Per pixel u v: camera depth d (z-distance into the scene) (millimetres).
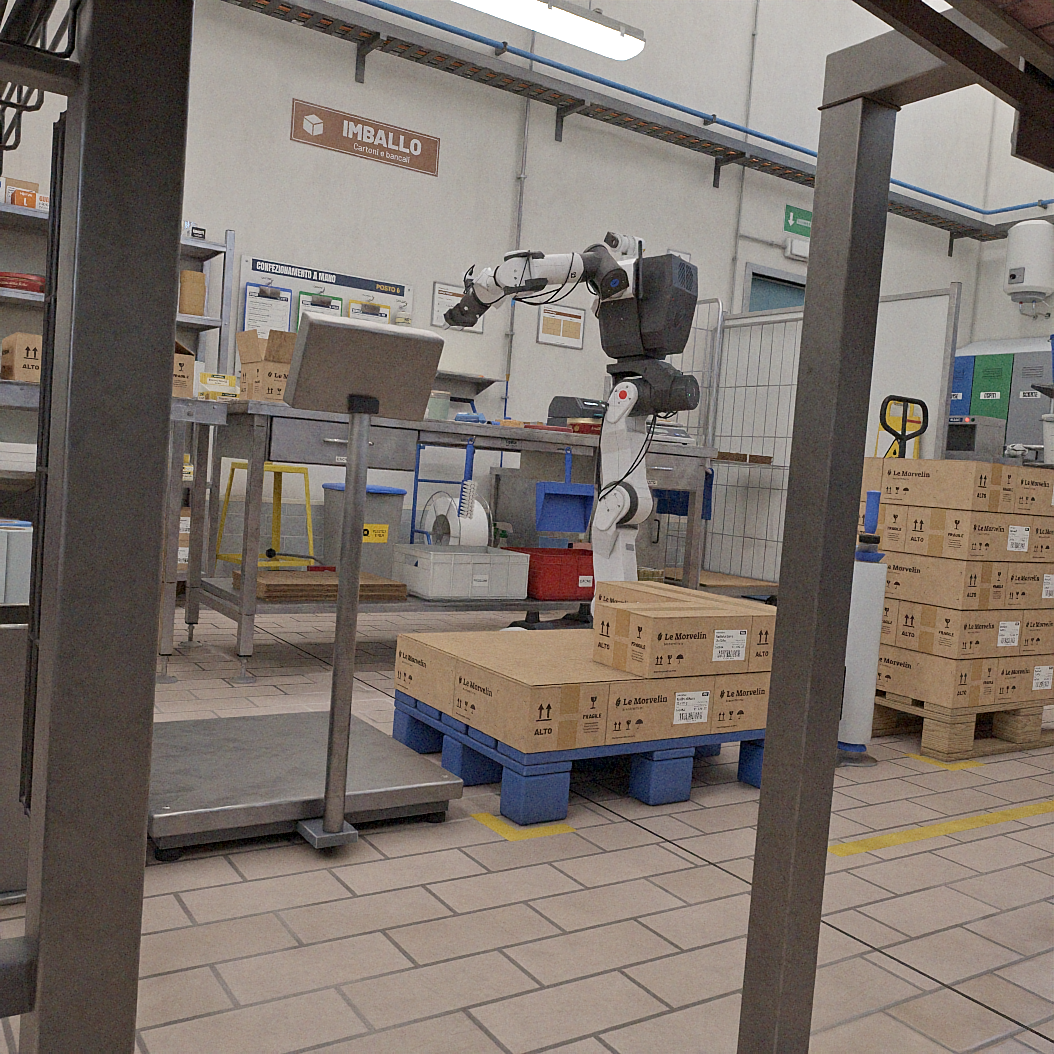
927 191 7361
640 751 2207
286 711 2822
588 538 5277
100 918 525
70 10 505
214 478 4440
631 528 3465
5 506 4359
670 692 2237
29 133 4292
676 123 5849
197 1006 1304
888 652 2986
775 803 984
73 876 516
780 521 5959
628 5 5900
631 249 3392
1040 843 2194
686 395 3237
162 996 1321
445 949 1508
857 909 1770
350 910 1614
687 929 1639
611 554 3383
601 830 2066
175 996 1324
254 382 3200
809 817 971
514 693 2078
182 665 3307
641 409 3330
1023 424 7093
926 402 5171
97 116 492
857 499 969
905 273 7439
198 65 4637
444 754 2316
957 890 1892
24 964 521
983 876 1973
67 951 518
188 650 3556
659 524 5472
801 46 6676
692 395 3273
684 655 2250
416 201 5281
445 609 3498
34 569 581
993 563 2858
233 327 4825
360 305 5111
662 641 2211
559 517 3660
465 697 2242
